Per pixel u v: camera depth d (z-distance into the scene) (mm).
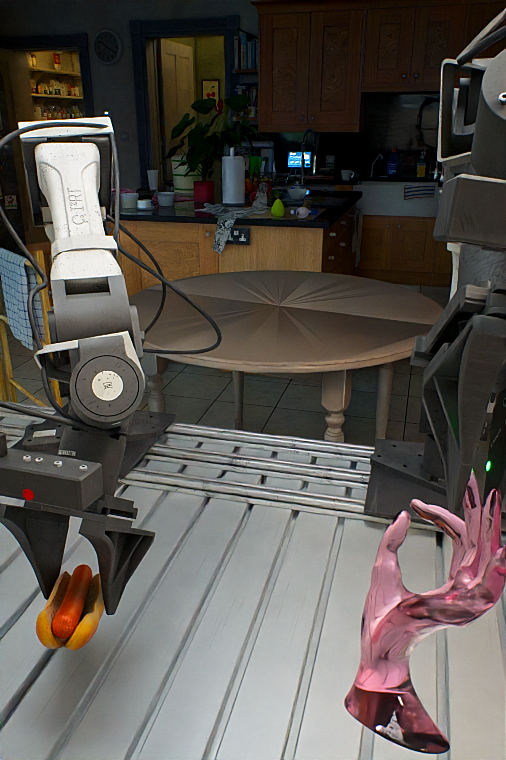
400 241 5538
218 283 2606
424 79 5282
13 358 3964
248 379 3633
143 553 570
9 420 1057
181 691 552
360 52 5336
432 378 370
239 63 5763
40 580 564
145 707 537
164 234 3513
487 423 745
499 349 300
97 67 6329
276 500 815
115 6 6062
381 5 5162
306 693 564
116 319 561
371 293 2447
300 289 2509
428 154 5781
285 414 3193
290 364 1747
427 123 5687
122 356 491
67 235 596
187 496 840
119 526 508
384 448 887
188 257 3533
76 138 9696
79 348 484
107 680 563
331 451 928
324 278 2684
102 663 581
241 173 3764
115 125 6502
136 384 490
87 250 589
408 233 5502
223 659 585
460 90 391
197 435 983
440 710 547
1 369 2626
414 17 5135
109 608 552
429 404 382
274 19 5421
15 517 525
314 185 5658
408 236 5511
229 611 642
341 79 5461
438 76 5246
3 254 2270
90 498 450
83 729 518
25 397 3401
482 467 857
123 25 6108
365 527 775
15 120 6649
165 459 923
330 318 2137
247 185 4118
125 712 533
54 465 453
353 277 2700
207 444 976
